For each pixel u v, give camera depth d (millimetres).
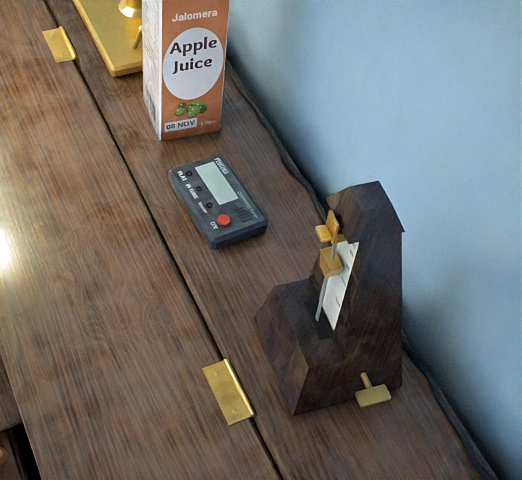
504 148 664
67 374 773
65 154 938
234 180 909
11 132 951
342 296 706
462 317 788
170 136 962
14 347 785
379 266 668
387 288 689
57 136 954
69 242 865
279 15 963
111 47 1029
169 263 860
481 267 738
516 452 768
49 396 758
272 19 983
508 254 697
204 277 853
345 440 758
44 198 897
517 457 769
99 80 1017
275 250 883
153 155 950
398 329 729
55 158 933
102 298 827
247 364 797
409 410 782
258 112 1000
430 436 768
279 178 946
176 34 857
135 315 818
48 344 790
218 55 896
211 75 914
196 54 885
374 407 781
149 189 918
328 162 953
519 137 644
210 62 900
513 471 781
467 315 779
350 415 774
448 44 693
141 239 876
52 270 842
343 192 647
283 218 910
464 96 692
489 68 654
